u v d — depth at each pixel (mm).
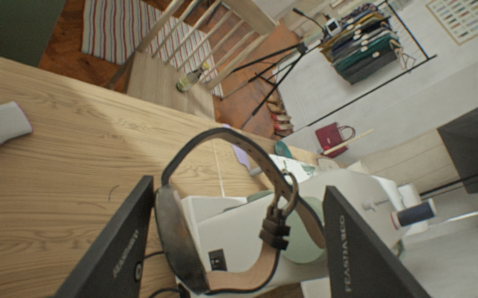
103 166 369
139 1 1850
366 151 2379
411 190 799
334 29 1289
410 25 2293
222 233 326
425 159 1542
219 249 323
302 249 222
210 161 557
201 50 2228
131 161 411
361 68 2241
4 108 282
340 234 95
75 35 1292
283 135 2646
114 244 68
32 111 318
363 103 2514
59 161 321
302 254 222
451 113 1933
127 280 77
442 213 1858
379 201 265
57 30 1215
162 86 986
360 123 2462
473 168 1271
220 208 410
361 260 78
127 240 78
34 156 298
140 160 425
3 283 227
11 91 306
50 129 328
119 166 390
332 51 2326
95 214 328
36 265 251
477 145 1191
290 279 255
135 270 85
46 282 251
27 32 678
